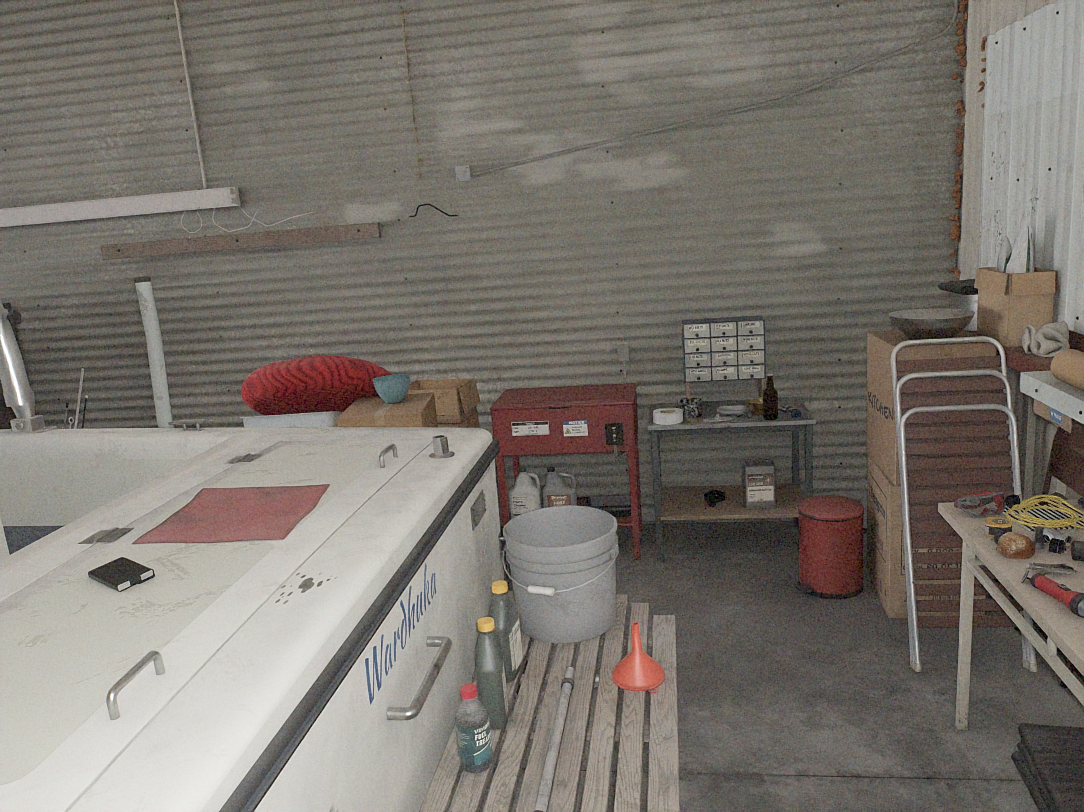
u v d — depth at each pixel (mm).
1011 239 3730
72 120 4927
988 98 3889
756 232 4525
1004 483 3270
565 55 4459
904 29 4188
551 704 1885
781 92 4345
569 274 4733
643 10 4351
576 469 4991
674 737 1732
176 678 1128
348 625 1345
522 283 4767
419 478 1953
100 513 1818
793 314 4591
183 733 1015
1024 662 3209
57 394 5390
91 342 5256
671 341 4734
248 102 4756
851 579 3872
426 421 3964
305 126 4748
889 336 3683
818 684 3222
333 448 2264
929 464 3293
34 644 1235
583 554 2093
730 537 4705
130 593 1388
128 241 5057
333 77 4647
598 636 2172
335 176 4779
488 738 1668
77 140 4956
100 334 5225
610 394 4478
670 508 4515
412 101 4618
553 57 4472
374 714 1440
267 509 1763
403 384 4051
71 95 4891
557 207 4637
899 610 3656
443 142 4644
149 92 4836
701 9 4302
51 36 4828
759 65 4334
